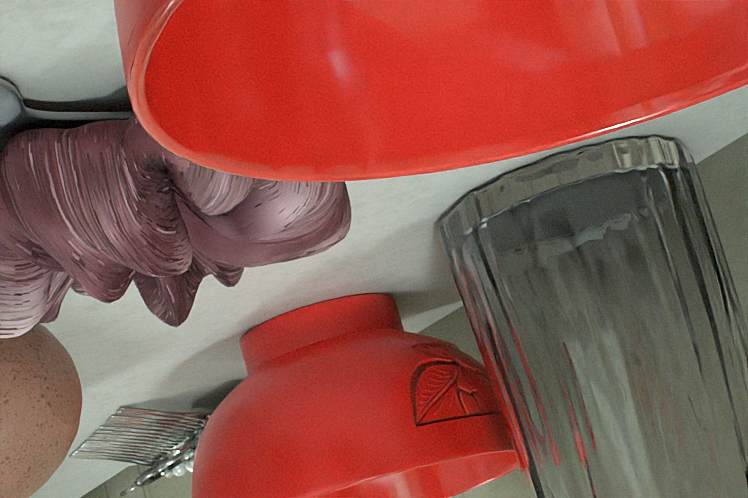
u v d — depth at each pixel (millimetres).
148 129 213
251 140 242
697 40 267
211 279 547
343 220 420
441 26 266
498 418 596
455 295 664
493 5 268
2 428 460
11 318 402
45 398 467
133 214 372
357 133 257
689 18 267
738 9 265
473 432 583
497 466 656
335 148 254
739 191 590
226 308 586
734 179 591
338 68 257
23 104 365
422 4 265
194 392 698
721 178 596
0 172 371
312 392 581
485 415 591
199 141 229
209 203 379
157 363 633
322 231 405
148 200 377
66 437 476
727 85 266
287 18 251
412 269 607
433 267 612
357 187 498
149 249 377
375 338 603
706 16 267
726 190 595
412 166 261
